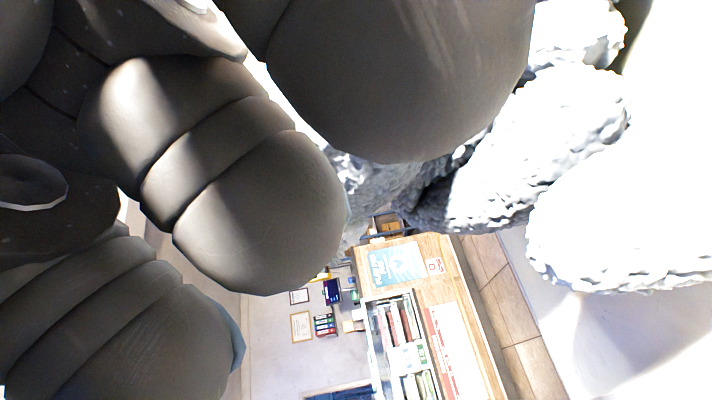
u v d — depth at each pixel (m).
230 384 4.783
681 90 0.122
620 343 0.177
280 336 5.463
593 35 0.122
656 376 0.159
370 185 0.142
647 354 0.161
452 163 0.169
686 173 0.096
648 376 0.163
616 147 0.113
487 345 2.299
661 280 0.102
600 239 0.101
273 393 5.065
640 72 0.137
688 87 0.120
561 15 0.127
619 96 0.116
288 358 5.288
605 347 0.189
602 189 0.106
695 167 0.096
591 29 0.121
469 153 0.167
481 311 2.439
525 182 0.142
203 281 4.584
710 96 0.114
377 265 2.651
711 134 0.101
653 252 0.098
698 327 0.134
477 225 0.167
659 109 0.132
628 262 0.099
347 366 5.153
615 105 0.117
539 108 0.128
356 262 2.680
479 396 2.158
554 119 0.125
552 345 0.245
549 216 0.116
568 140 0.126
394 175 0.143
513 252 0.276
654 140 0.105
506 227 0.165
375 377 2.268
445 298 2.479
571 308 0.214
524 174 0.140
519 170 0.141
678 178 0.096
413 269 2.608
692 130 0.102
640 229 0.097
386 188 0.149
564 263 0.106
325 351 5.288
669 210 0.096
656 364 0.157
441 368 2.256
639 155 0.105
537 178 0.138
